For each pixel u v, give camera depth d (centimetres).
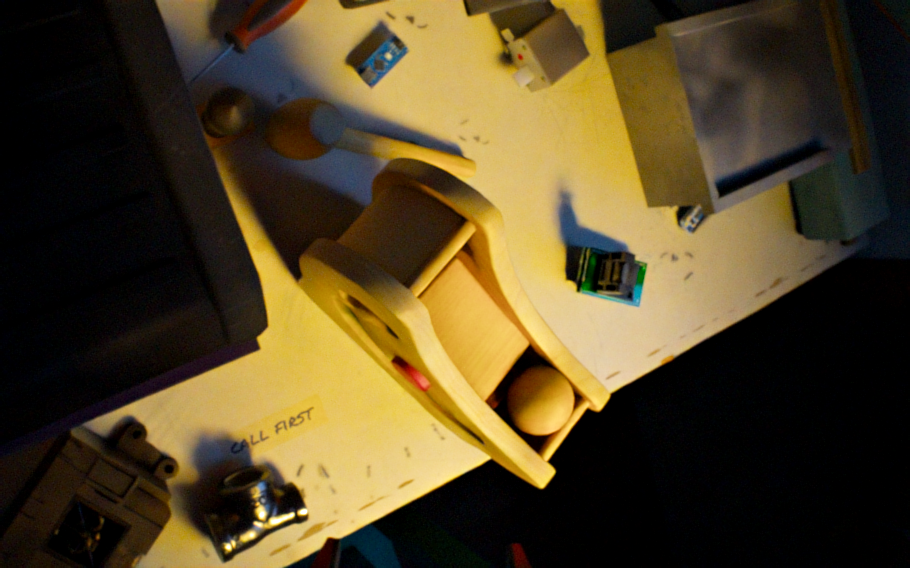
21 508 41.8
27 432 26.7
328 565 25.4
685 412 169.8
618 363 67.6
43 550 42.4
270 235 53.3
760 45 64.4
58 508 42.8
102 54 26.0
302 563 107.9
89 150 25.8
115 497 44.2
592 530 159.3
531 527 152.2
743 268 74.3
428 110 58.3
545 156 63.2
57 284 25.7
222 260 28.0
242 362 52.7
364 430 57.0
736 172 63.5
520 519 150.9
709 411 173.2
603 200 66.1
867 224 73.1
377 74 55.0
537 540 153.0
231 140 50.1
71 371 26.2
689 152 61.0
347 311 50.9
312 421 55.1
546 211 63.5
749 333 178.0
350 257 41.0
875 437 204.0
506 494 149.1
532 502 152.0
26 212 25.1
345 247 41.6
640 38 67.3
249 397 53.0
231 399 52.5
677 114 60.6
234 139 50.2
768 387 182.0
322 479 55.7
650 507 166.3
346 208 55.7
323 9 54.2
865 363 199.9
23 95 24.7
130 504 45.0
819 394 191.4
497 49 60.8
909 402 211.0
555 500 154.5
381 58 55.2
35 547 42.2
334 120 48.1
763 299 75.8
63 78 25.3
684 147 61.7
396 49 55.6
